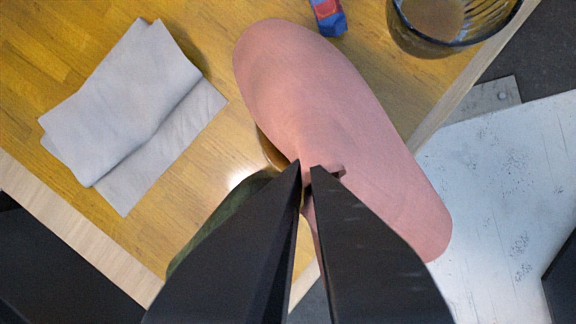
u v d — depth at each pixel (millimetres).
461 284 403
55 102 382
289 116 160
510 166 389
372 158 162
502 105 1149
